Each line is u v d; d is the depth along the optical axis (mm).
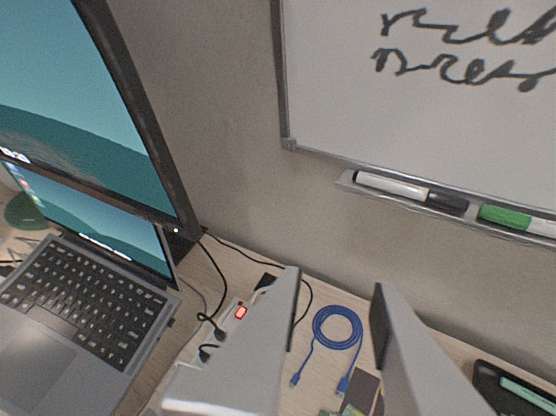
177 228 324
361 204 523
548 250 361
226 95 503
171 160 263
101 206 488
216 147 601
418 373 103
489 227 374
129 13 489
